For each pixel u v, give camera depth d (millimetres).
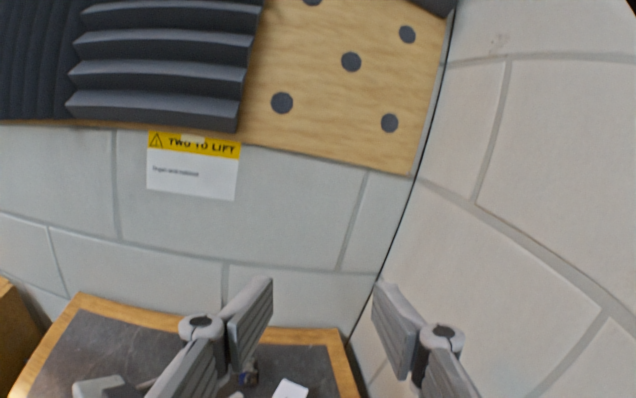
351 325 569
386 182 429
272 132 354
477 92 287
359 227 456
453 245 319
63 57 200
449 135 349
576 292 133
